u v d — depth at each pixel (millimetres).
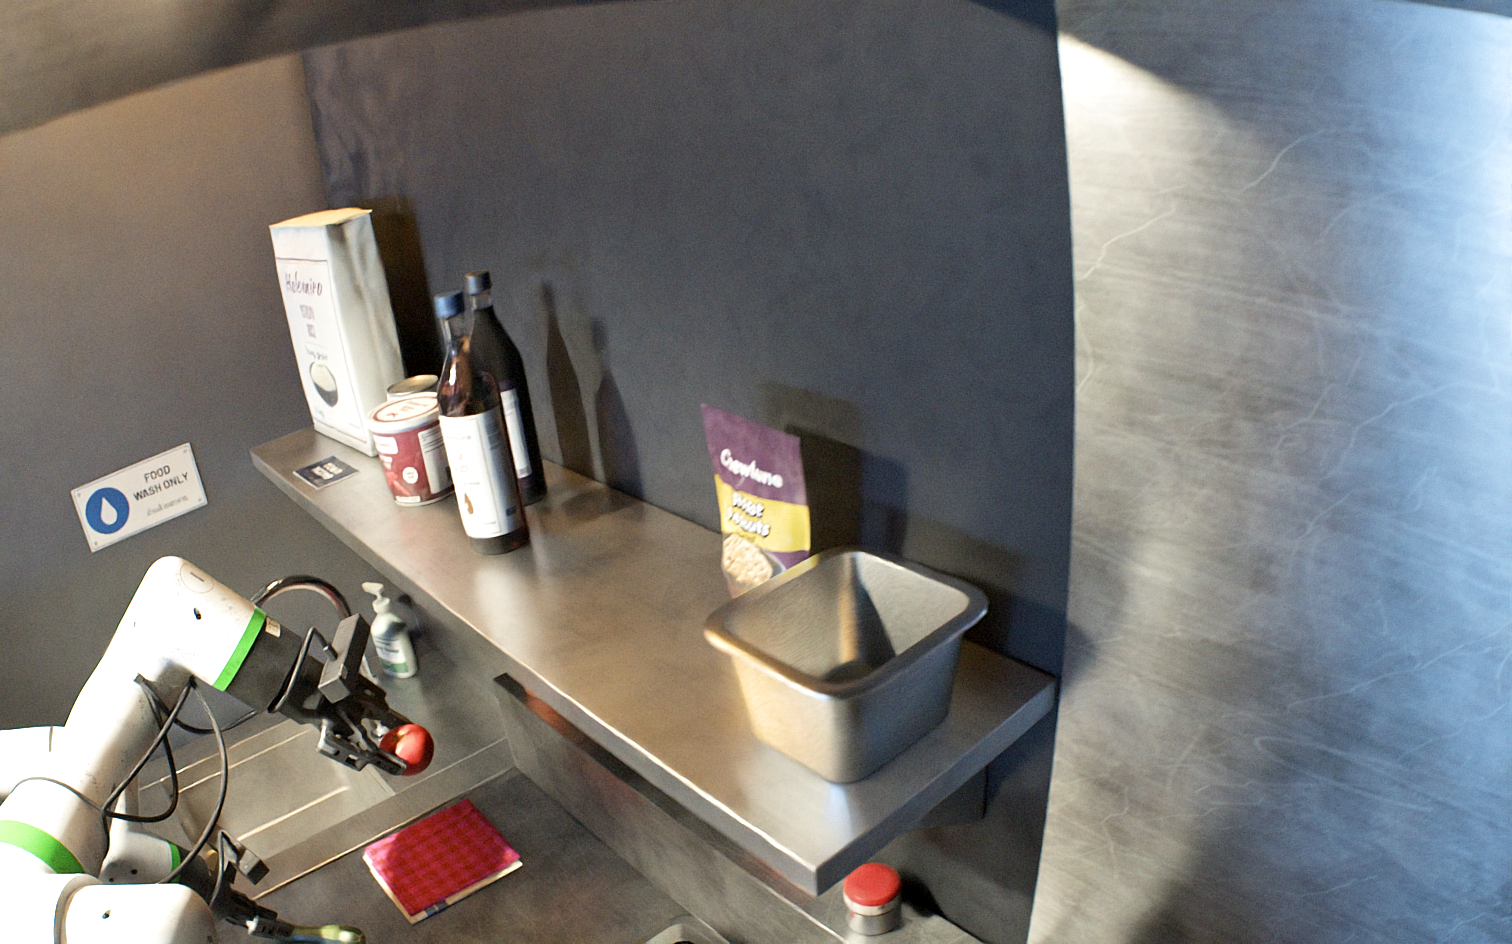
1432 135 398
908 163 721
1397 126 414
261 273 1678
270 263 1683
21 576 1528
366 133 1473
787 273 875
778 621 794
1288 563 580
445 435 1077
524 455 1209
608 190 1035
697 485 1110
